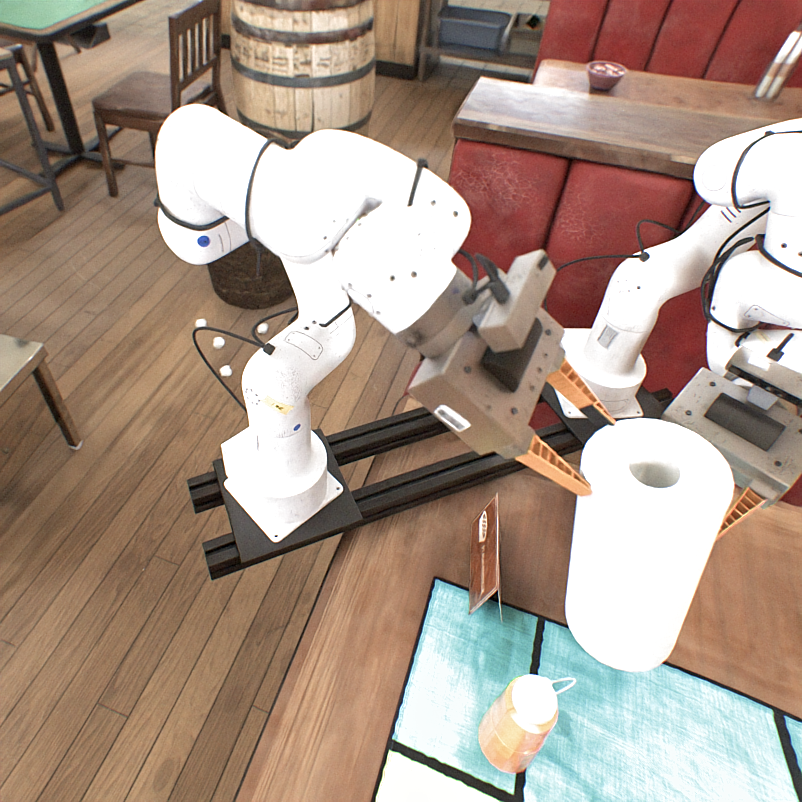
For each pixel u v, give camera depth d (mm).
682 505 504
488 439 501
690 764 725
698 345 1306
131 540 1703
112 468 1868
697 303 1254
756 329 774
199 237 613
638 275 865
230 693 1439
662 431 560
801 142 653
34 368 1611
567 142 1159
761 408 700
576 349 1033
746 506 666
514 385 491
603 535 544
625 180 1164
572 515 946
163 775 1327
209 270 2424
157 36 4593
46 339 2260
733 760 732
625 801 697
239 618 1561
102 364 2177
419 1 3794
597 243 1251
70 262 2595
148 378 2135
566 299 1347
